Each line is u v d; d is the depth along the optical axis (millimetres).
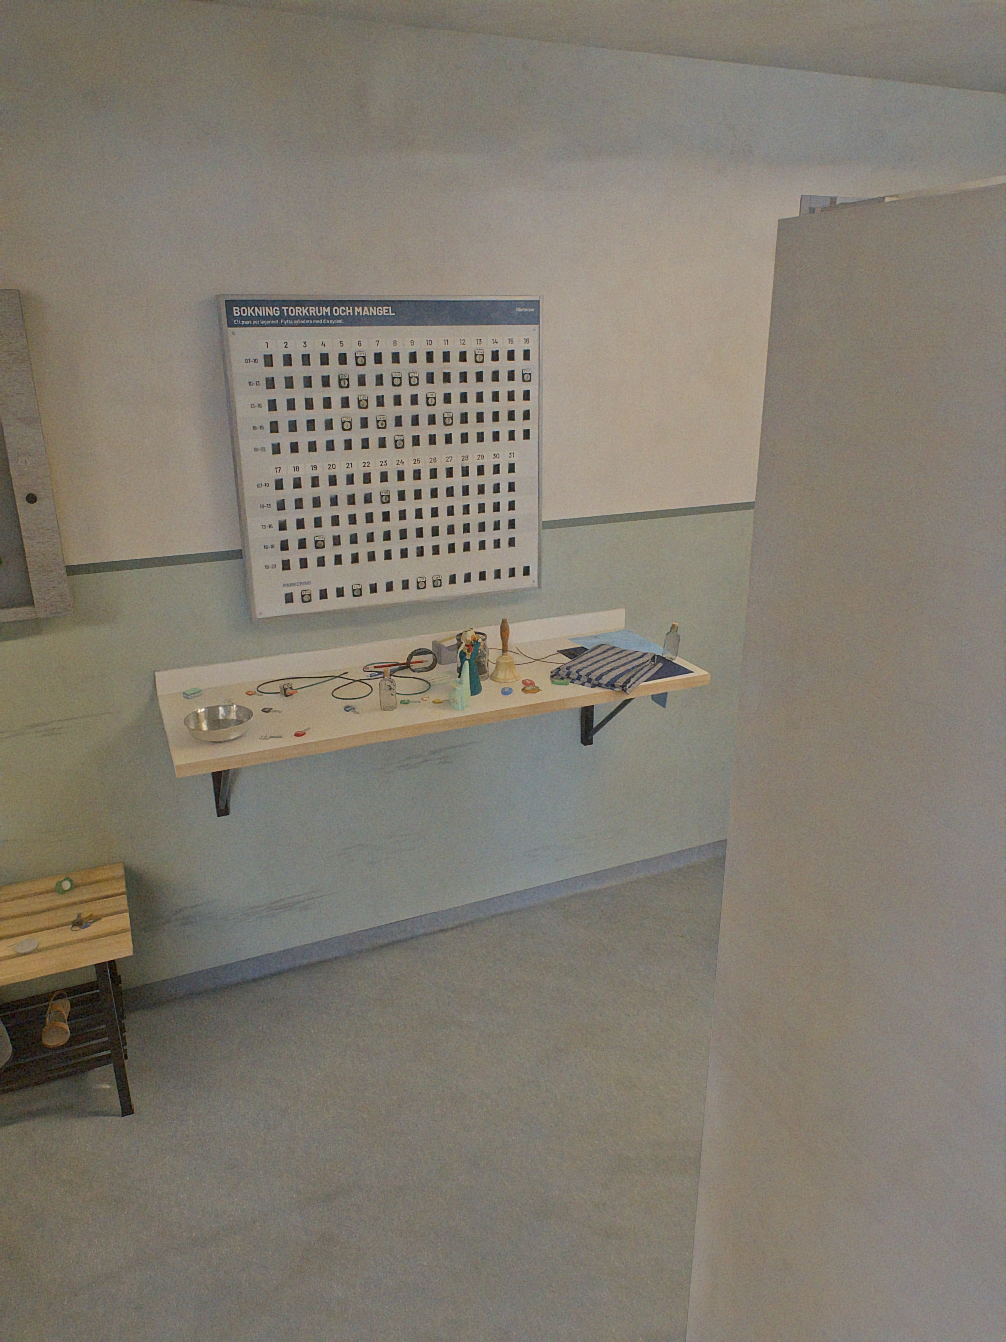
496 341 2399
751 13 2080
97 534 2209
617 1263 1886
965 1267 411
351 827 2715
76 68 1924
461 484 2480
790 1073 508
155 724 2400
